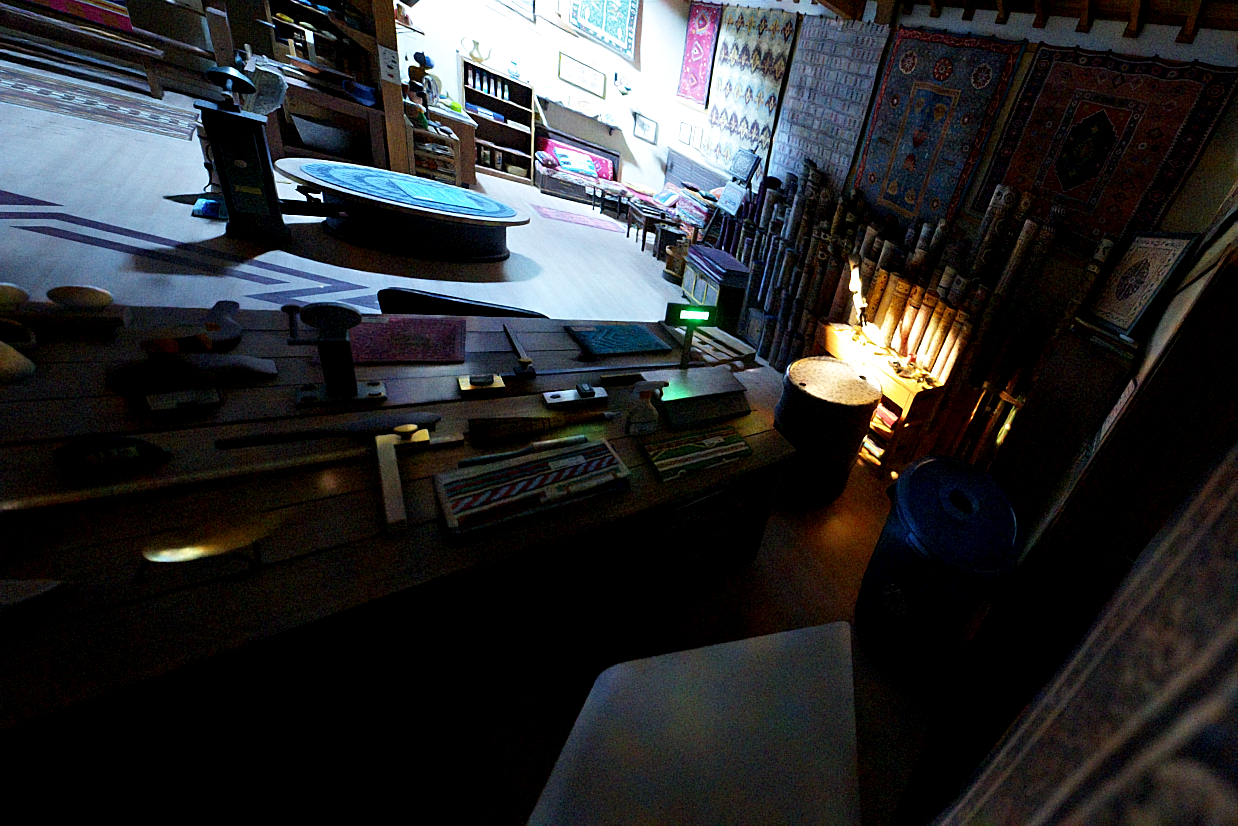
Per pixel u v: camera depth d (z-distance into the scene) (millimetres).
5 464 585
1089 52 2808
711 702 649
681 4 5740
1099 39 2793
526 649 991
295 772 643
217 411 777
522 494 809
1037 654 1567
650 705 614
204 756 564
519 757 954
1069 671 385
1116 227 2782
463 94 4408
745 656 730
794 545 1854
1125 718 215
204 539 569
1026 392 2938
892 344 3094
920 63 3578
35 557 523
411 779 865
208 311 960
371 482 766
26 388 685
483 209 2881
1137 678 230
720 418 1381
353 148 3400
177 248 1877
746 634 1418
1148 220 2673
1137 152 2671
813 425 1861
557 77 5103
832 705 718
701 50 5674
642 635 1282
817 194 4099
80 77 2881
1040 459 1978
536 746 981
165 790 549
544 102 5118
